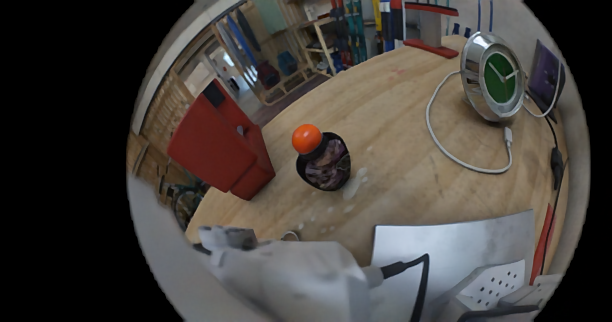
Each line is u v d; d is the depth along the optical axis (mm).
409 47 293
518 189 101
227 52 1128
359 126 187
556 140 86
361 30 1000
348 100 218
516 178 107
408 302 76
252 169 144
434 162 144
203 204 201
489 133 142
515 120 139
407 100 193
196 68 1432
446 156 144
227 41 755
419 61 246
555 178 69
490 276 56
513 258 61
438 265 85
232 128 112
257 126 234
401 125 175
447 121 164
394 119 181
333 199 150
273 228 147
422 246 96
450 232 95
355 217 137
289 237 139
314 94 250
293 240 136
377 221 131
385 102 199
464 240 88
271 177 175
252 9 853
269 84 1762
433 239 96
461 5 334
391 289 85
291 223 146
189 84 1554
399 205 133
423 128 166
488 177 121
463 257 82
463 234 91
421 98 191
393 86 215
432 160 146
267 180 173
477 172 127
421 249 95
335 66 1825
